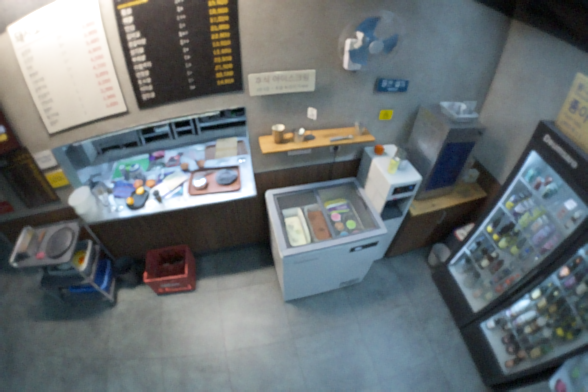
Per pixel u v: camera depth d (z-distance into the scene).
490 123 1.951
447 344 1.852
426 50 1.499
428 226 2.228
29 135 1.132
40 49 0.834
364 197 1.983
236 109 4.366
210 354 1.836
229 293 2.259
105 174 2.158
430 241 2.515
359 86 1.626
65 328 1.748
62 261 1.445
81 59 0.995
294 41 1.315
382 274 2.422
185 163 1.933
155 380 1.606
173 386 1.596
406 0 1.214
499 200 1.456
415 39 1.426
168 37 1.106
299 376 1.744
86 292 1.927
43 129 1.158
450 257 2.047
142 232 2.092
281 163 1.955
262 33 1.240
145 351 1.774
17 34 0.697
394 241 2.282
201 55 1.237
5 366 1.207
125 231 2.026
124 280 2.113
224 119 4.172
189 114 1.474
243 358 1.836
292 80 1.476
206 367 1.752
